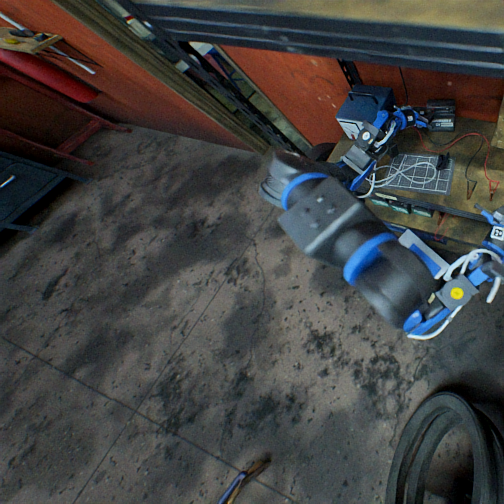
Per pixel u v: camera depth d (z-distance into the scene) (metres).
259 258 1.580
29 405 1.276
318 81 0.968
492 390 1.165
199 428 1.177
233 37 0.334
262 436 1.145
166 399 1.244
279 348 1.319
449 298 0.433
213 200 1.834
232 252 1.615
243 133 1.818
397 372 1.228
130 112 2.009
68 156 2.013
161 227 1.751
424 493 1.017
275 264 1.552
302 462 1.091
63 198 1.954
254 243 1.635
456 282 0.426
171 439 1.165
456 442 1.086
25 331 1.464
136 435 1.182
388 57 0.290
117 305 1.499
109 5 1.915
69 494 1.097
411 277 0.281
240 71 1.040
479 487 0.736
